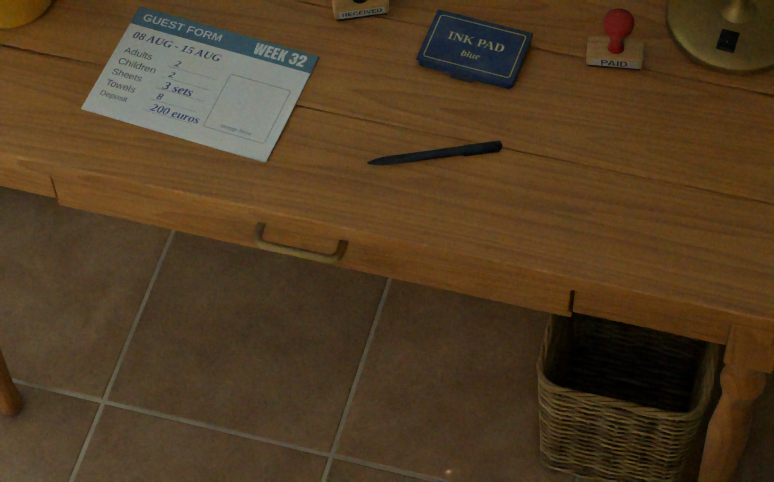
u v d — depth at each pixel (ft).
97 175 6.429
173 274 9.133
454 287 6.674
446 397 8.737
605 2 6.780
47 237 9.265
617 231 6.251
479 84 6.593
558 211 6.299
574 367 8.776
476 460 8.560
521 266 6.190
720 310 6.087
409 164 6.416
